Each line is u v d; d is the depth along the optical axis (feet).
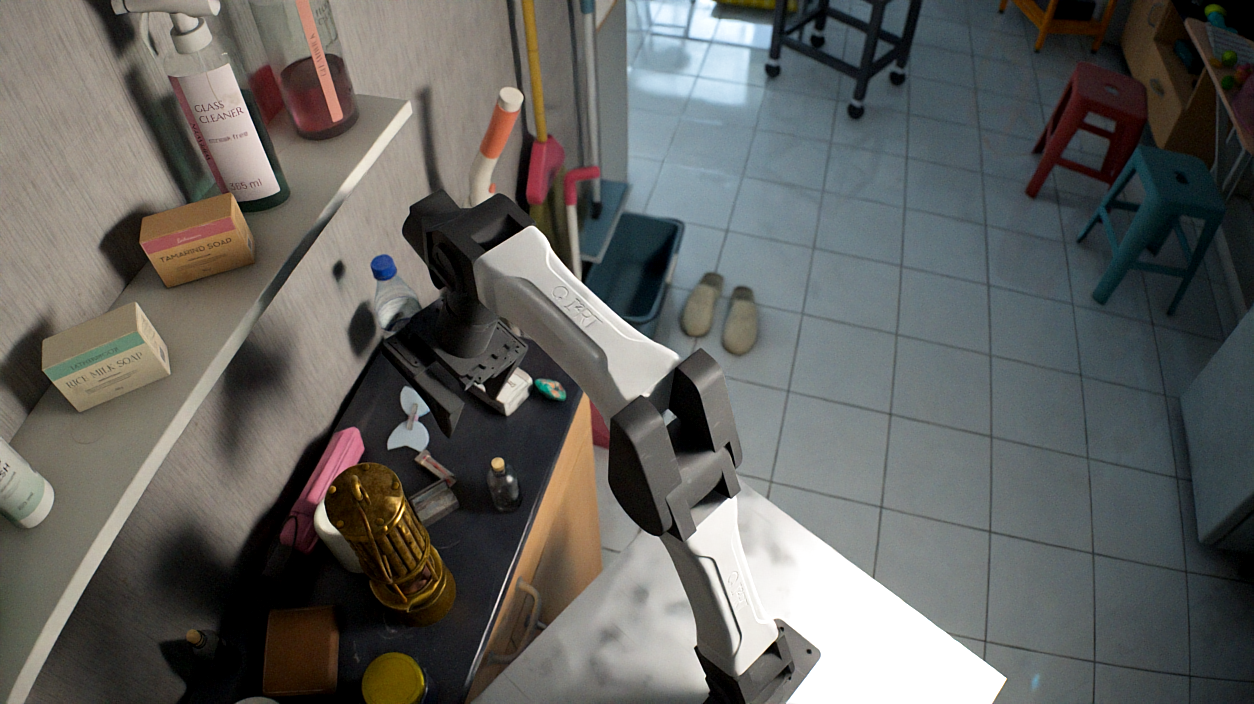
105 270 2.133
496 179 5.043
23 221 1.802
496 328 2.638
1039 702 5.254
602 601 2.914
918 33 11.238
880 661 2.716
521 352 2.690
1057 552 6.020
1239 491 5.325
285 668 2.809
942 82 10.375
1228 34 7.069
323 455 3.331
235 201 2.190
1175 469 6.421
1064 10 10.569
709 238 8.477
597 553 5.504
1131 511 6.197
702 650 2.311
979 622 5.702
